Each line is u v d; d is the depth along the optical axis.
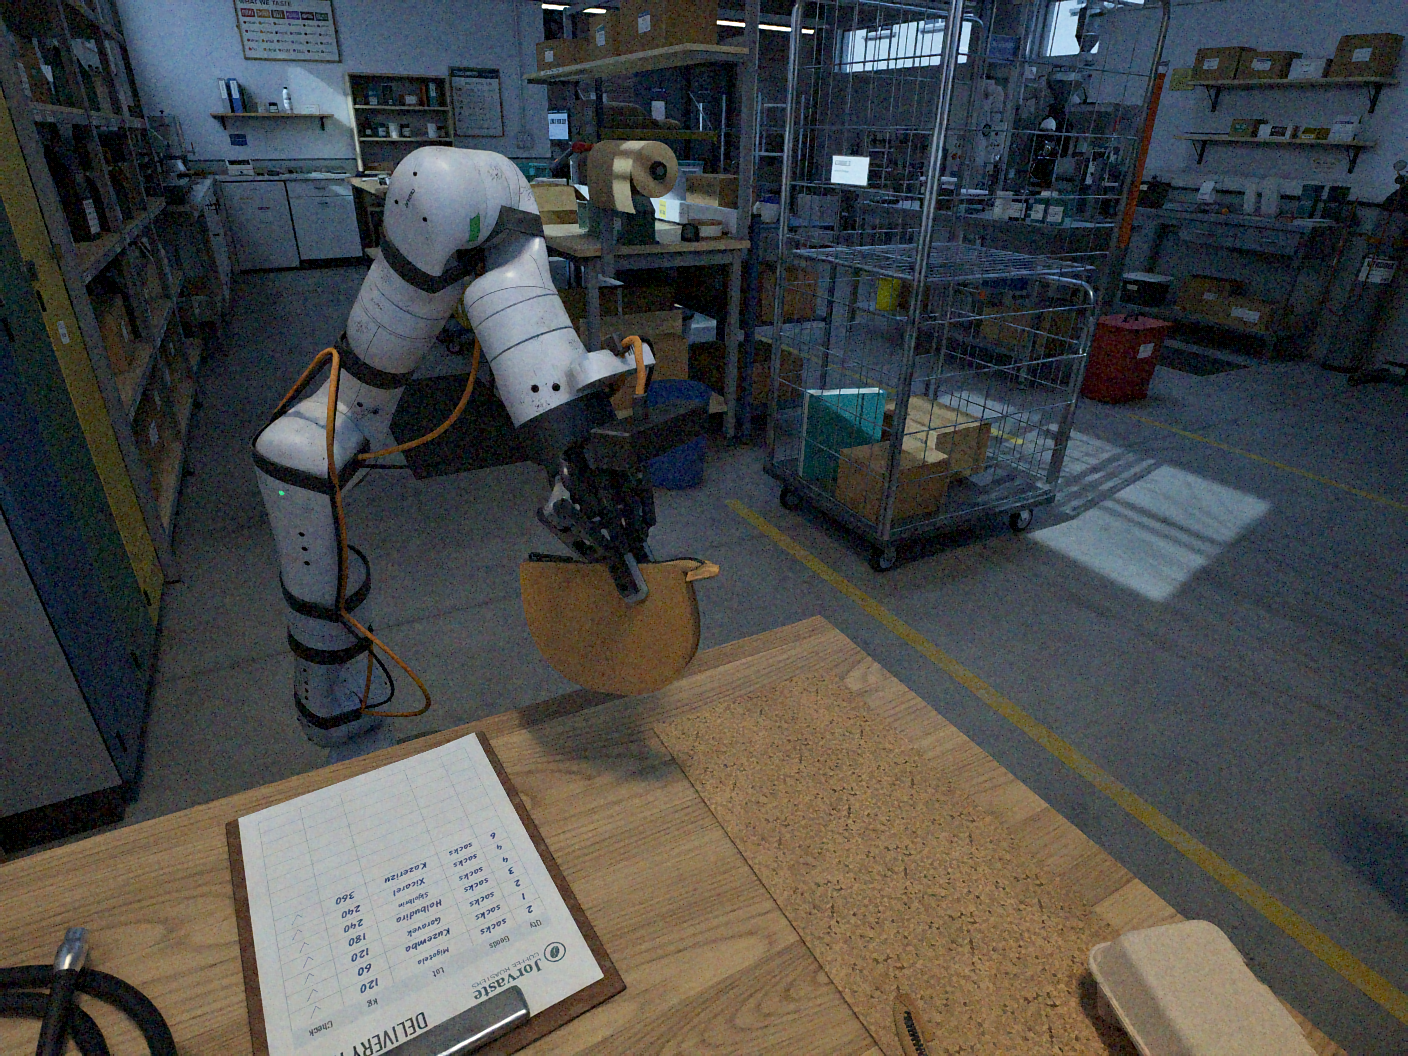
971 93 2.642
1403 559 2.681
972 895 0.602
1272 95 5.210
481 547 2.631
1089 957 0.515
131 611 1.785
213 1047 0.489
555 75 3.955
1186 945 0.489
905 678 2.035
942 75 1.810
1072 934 0.572
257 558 2.533
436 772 0.705
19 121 1.775
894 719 0.790
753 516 2.886
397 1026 0.500
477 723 0.773
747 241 3.117
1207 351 5.436
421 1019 0.505
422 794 0.681
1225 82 5.220
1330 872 1.495
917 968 0.547
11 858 1.462
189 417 3.414
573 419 0.557
